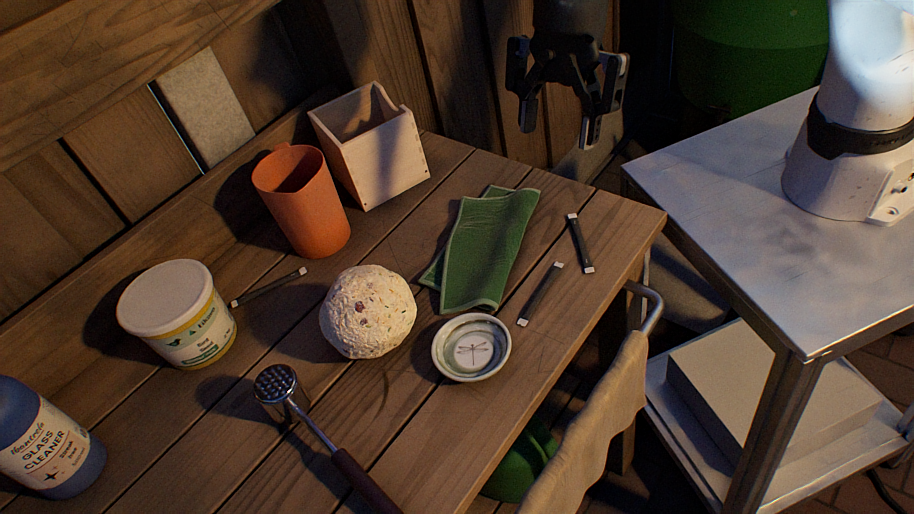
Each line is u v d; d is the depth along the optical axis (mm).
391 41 1148
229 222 941
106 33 714
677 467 1412
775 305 769
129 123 819
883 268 781
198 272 785
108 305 833
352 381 759
